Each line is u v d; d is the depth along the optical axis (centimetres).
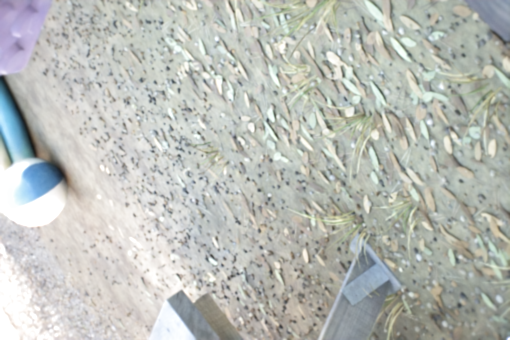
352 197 282.4
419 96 236.2
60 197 454.9
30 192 449.2
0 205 487.7
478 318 266.1
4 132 460.2
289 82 276.4
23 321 683.8
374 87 247.9
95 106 390.7
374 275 288.8
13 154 467.2
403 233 271.5
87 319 560.5
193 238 383.6
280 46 270.3
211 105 318.3
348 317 285.0
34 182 449.8
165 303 265.0
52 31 384.7
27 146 468.1
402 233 271.7
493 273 250.4
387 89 244.4
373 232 283.4
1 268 651.9
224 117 315.6
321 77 263.3
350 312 285.4
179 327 266.4
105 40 352.8
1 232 604.8
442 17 216.7
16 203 450.5
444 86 227.6
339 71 255.7
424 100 235.8
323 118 272.4
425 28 222.1
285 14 261.0
